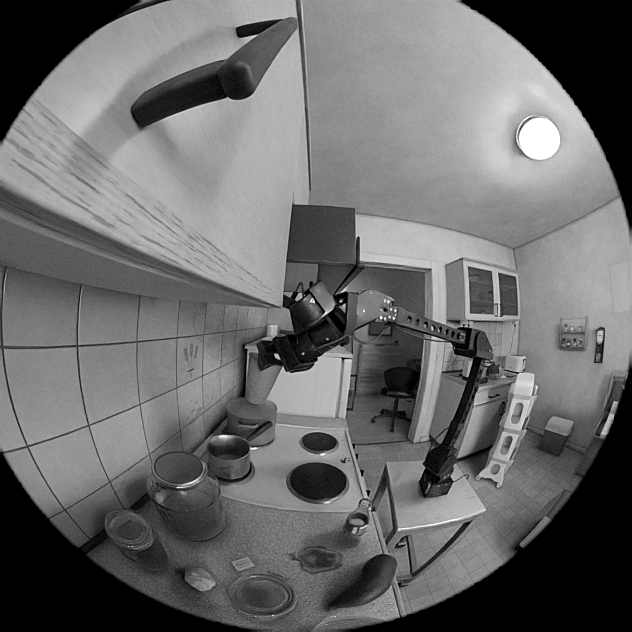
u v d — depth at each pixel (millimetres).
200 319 608
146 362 358
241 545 181
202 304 618
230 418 631
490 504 398
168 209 65
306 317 336
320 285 340
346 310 326
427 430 1638
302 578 102
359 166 1257
